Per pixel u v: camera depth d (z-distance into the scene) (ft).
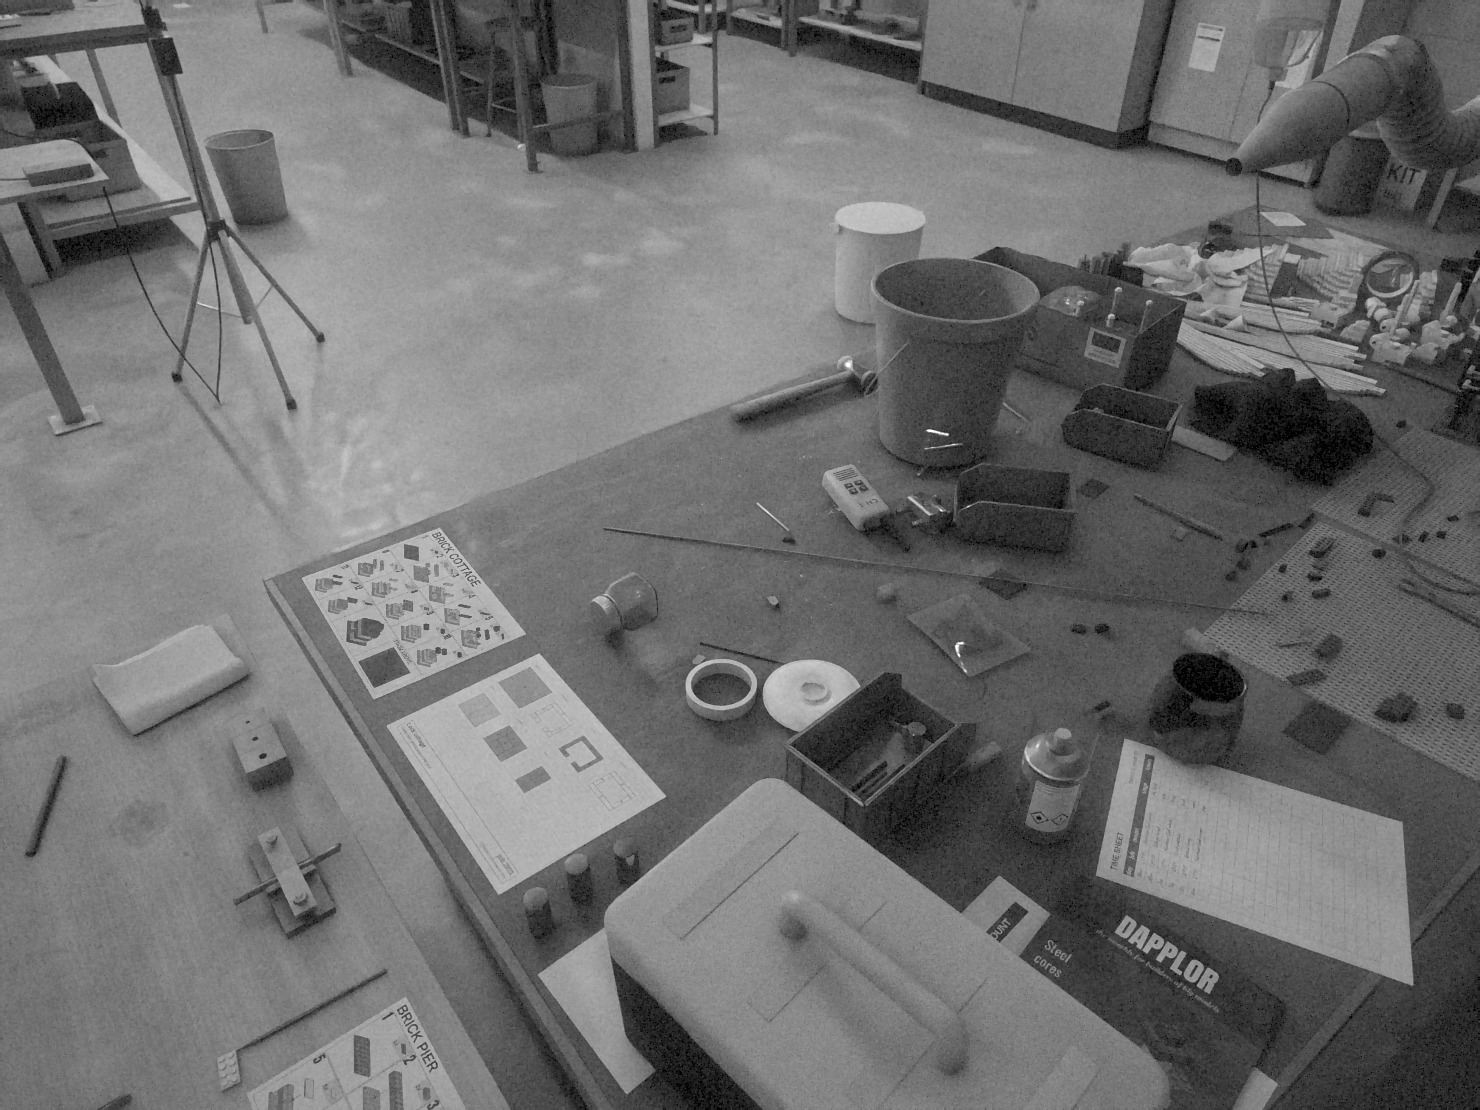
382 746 4.017
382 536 5.105
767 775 3.899
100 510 9.833
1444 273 7.690
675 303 13.558
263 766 3.804
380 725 4.104
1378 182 15.888
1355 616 4.610
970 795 3.822
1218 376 6.413
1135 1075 2.374
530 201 16.703
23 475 10.317
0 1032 3.115
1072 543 5.049
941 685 4.277
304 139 19.460
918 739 3.902
